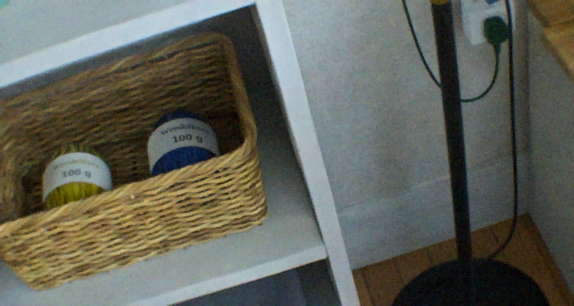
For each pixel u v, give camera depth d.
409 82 1.125
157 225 0.850
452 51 0.841
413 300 1.273
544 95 1.108
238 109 0.935
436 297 1.265
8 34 0.659
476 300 1.242
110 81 0.954
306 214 0.896
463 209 1.014
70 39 0.631
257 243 0.881
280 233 0.884
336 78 1.093
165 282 0.868
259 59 1.026
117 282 0.881
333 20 1.029
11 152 0.976
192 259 0.883
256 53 1.019
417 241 1.348
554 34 0.988
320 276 1.267
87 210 0.874
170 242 0.875
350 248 1.321
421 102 1.155
